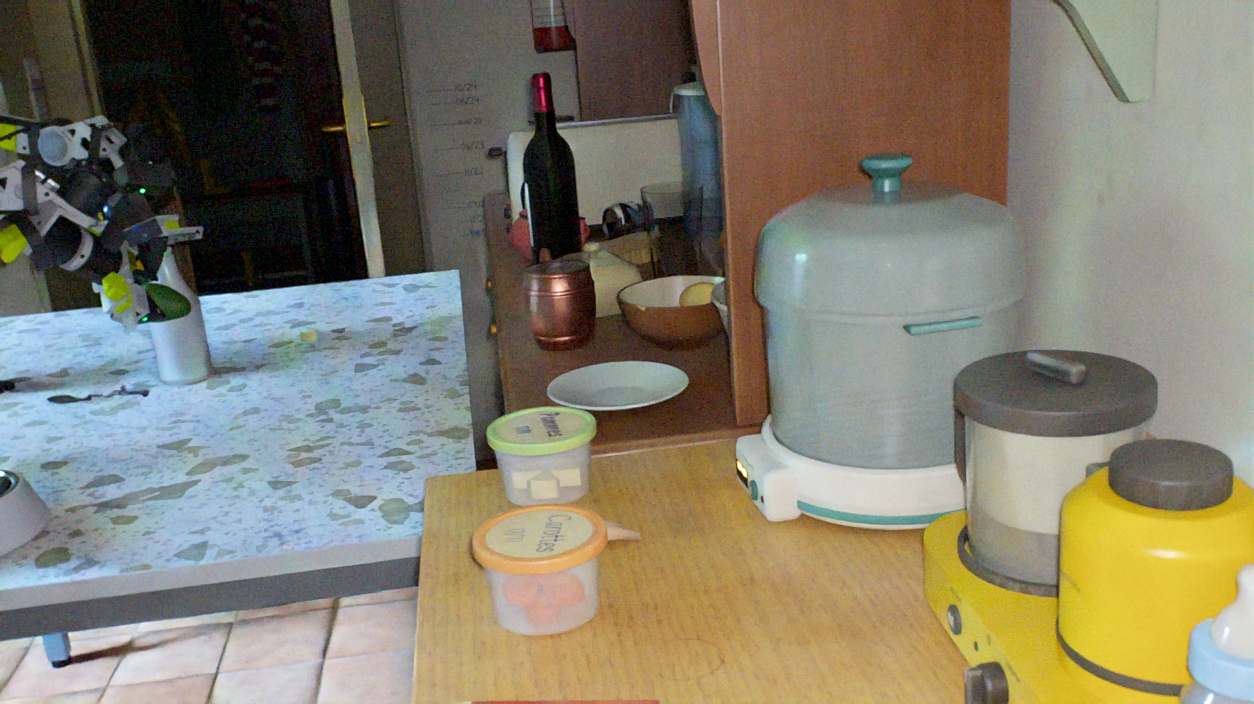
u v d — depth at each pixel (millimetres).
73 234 1616
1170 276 956
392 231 3717
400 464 1556
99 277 1665
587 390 1324
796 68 1114
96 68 3560
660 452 1164
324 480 1525
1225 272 884
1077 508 662
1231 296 880
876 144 1144
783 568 927
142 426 1771
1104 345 1073
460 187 3385
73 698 2532
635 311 1426
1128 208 1008
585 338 1500
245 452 1639
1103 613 647
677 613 875
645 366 1359
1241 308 869
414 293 2401
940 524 874
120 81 5776
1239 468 893
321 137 5953
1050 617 744
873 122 1137
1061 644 687
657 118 2122
